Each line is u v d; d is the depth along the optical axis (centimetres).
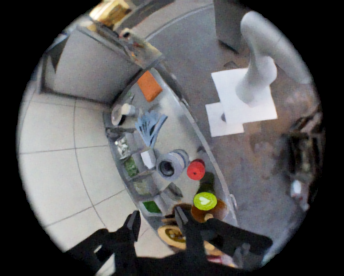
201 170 27.2
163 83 37.3
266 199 70.4
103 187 33.6
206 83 105.6
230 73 35.6
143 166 42.5
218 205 27.8
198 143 32.4
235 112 37.5
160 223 43.4
